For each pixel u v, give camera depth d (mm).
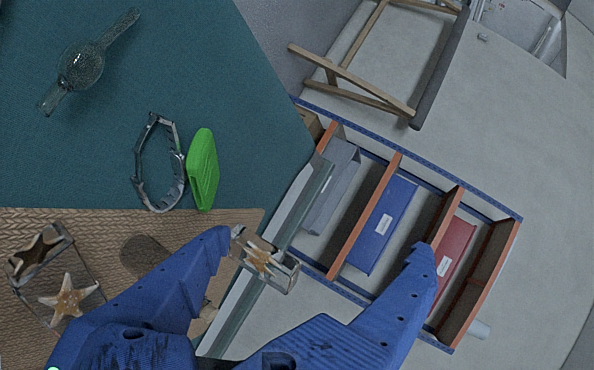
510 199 1917
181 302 83
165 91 215
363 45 2394
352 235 1715
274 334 2149
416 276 83
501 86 2060
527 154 1928
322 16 2056
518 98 2008
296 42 1964
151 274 85
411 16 2345
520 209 1883
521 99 2000
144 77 190
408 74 2262
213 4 196
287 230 698
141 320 65
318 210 1817
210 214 363
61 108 141
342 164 1833
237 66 265
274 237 656
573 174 1783
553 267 1724
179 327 80
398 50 2316
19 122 116
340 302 2088
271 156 442
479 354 1765
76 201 184
